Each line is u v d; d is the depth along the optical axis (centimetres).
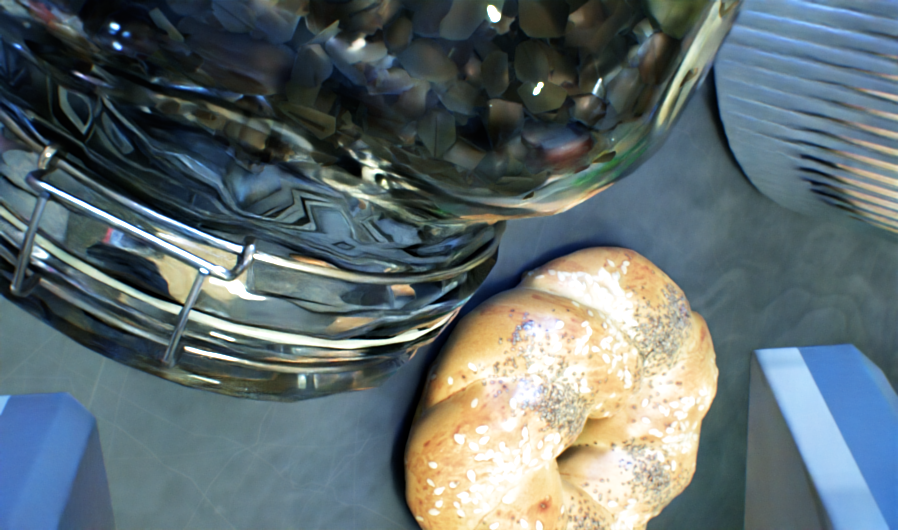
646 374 41.9
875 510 10.0
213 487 37.4
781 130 42.1
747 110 42.6
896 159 39.5
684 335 42.5
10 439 11.5
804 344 49.4
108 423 35.2
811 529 10.5
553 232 41.7
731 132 43.6
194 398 36.4
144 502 36.3
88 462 11.8
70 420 11.9
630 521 42.6
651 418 42.0
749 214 46.2
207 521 37.5
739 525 49.9
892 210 40.8
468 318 39.6
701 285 45.8
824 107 40.5
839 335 50.3
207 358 25.9
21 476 11.0
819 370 11.8
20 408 12.0
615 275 41.1
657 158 43.3
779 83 41.3
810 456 10.7
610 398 40.8
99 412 35.0
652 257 44.2
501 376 39.1
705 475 48.2
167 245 23.5
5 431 11.6
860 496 10.2
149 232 23.5
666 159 43.5
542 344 39.0
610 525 41.9
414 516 40.3
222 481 37.5
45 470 11.2
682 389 42.3
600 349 39.8
